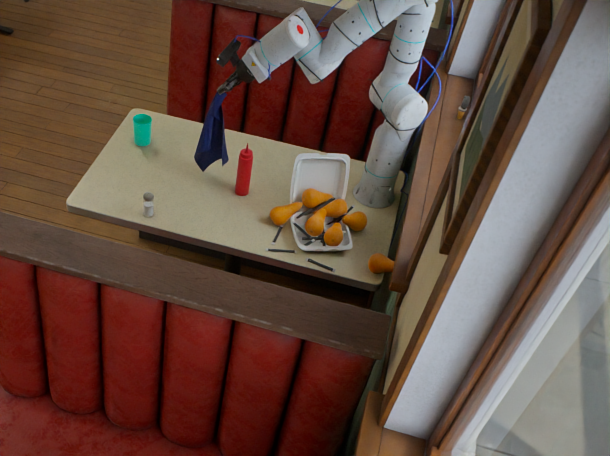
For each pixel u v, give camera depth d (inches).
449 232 51.82
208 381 79.26
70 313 77.98
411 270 74.33
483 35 99.13
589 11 34.54
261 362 74.31
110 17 196.84
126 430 89.44
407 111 90.45
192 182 103.49
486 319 50.64
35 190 147.02
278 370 74.79
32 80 173.66
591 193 39.34
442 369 55.69
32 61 179.28
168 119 113.42
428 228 69.89
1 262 76.19
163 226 96.89
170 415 85.00
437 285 52.05
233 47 88.59
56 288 76.07
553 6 41.98
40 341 85.21
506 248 45.81
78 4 200.46
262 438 83.14
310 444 80.59
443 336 53.09
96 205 98.74
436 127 94.99
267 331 71.82
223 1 115.24
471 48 100.88
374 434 62.72
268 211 100.45
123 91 173.27
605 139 38.19
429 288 59.71
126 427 89.00
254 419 80.67
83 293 75.87
